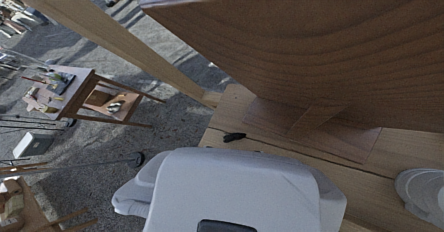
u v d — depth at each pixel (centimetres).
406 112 9.4
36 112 296.5
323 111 13.7
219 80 145.4
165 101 160.4
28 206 137.4
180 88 38.0
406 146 20.8
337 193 10.6
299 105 23.6
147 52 25.3
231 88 36.2
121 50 21.8
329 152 22.7
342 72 6.1
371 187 20.5
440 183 15.3
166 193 5.2
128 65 226.3
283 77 9.6
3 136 315.5
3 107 385.7
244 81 15.7
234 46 6.7
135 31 264.1
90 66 283.9
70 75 98.8
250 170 5.0
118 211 10.2
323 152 24.2
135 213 10.1
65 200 162.6
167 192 5.2
